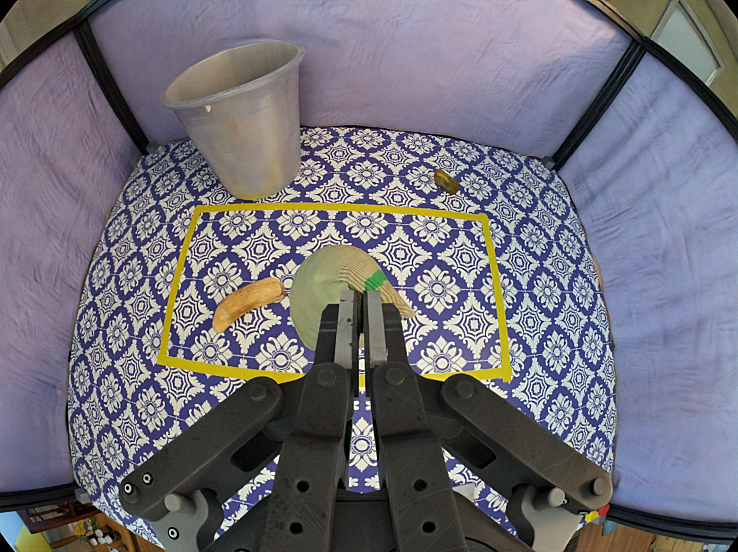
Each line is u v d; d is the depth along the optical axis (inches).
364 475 15.89
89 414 13.38
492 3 12.92
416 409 2.25
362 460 16.38
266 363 18.60
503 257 24.02
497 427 2.00
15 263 7.60
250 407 2.19
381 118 28.70
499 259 23.88
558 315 22.12
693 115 6.64
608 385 19.35
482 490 15.52
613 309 21.97
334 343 3.24
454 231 24.60
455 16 15.16
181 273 20.62
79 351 15.66
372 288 4.18
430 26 16.72
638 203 17.51
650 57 8.43
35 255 10.64
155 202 23.51
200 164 25.99
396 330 3.46
